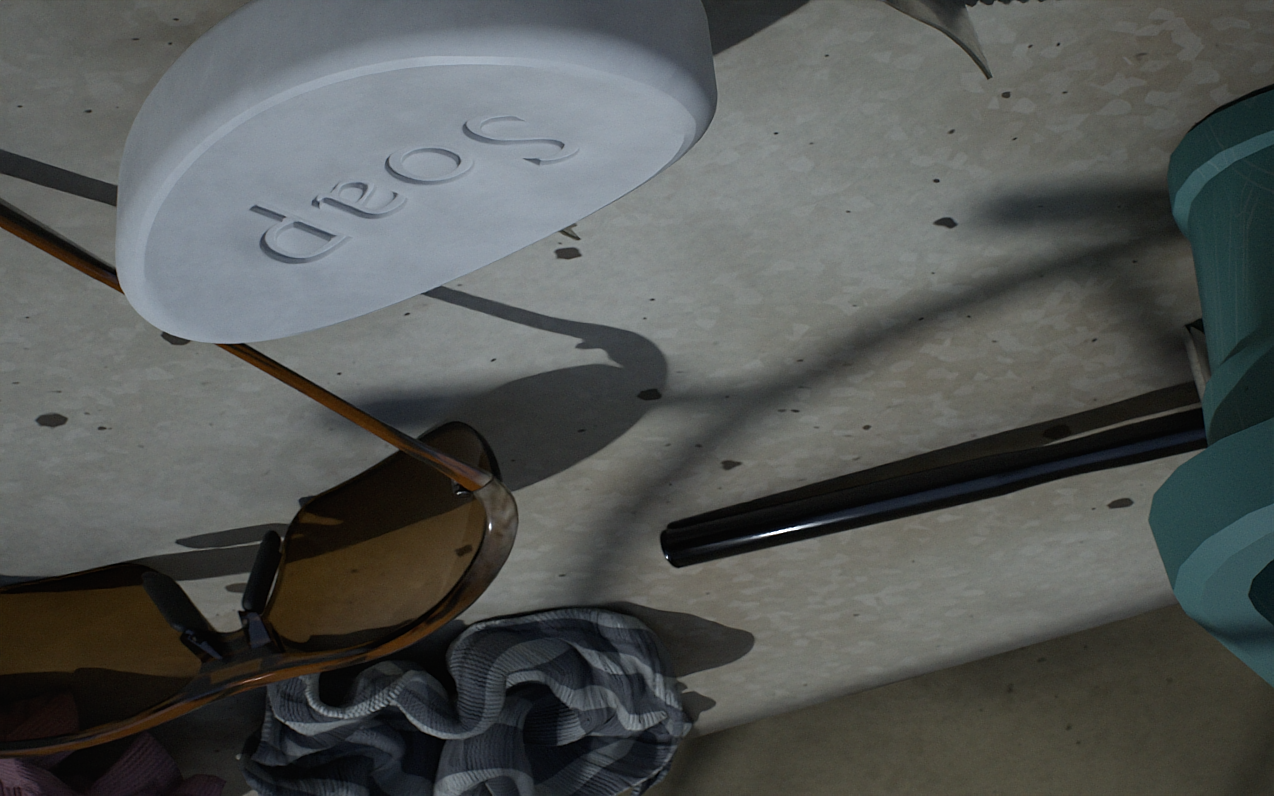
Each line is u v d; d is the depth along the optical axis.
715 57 0.432
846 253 0.483
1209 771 0.604
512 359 0.500
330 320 0.410
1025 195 0.474
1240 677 0.614
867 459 0.545
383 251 0.400
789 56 0.434
